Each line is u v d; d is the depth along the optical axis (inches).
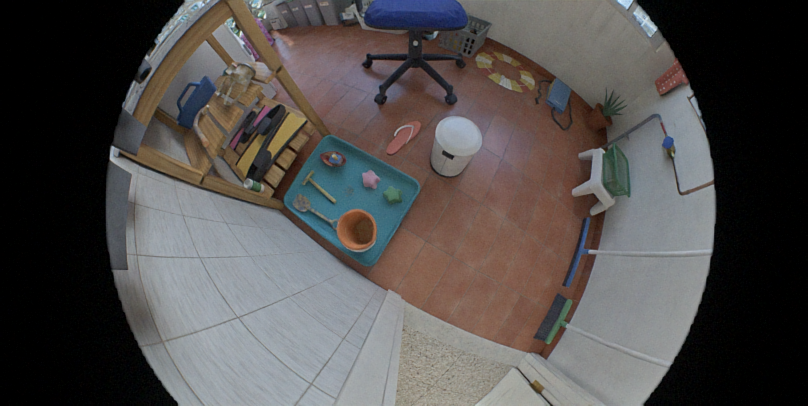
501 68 38.51
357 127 34.33
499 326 27.22
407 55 31.46
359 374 7.99
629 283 14.19
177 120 10.60
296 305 11.69
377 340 13.00
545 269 29.00
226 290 7.06
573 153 33.76
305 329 9.82
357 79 37.12
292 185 30.49
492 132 34.15
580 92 33.86
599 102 30.60
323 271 21.33
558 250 29.62
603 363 9.75
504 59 39.04
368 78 37.10
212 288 6.06
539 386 16.22
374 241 24.97
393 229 29.63
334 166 31.01
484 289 28.68
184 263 4.98
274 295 10.78
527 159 33.14
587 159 30.78
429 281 29.08
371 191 31.71
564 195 31.73
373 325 15.18
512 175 32.43
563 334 23.46
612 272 19.77
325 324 11.87
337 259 29.19
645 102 13.18
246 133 28.41
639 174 18.25
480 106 35.41
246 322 6.43
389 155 33.10
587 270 27.04
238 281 8.75
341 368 8.20
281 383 4.47
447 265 29.56
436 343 26.89
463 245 30.14
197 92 11.33
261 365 4.64
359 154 32.79
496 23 31.99
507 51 39.38
